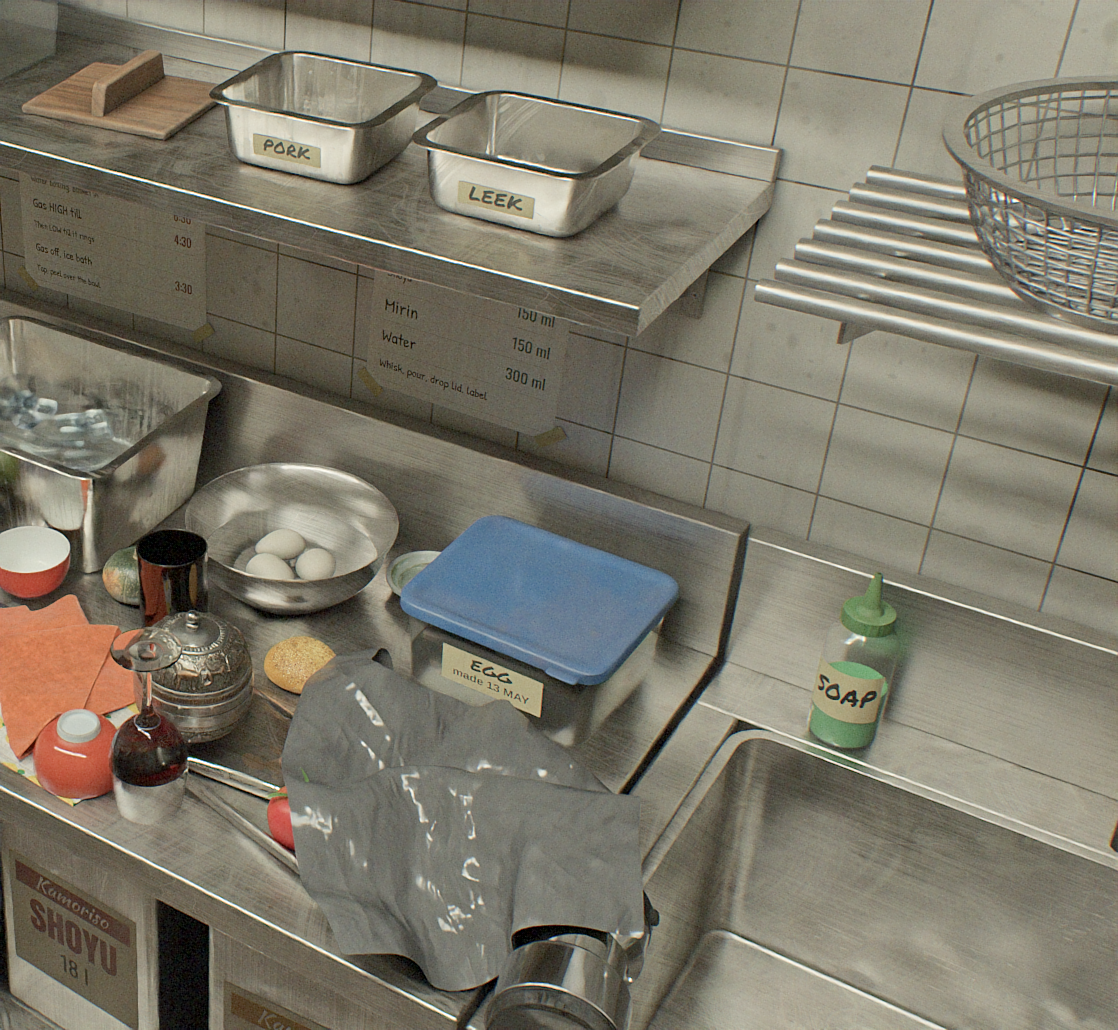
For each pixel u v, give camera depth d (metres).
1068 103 1.441
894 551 1.692
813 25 1.526
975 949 1.693
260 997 1.861
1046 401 1.551
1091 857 1.585
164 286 2.085
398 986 1.467
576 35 1.652
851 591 1.703
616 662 1.655
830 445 1.682
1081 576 1.601
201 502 1.953
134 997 2.015
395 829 1.564
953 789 1.657
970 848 1.648
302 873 1.524
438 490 1.940
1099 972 1.629
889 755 1.696
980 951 1.691
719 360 1.710
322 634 1.868
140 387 2.096
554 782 1.618
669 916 1.686
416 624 1.880
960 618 1.651
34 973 2.135
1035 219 1.381
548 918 1.401
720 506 1.779
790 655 1.773
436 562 1.793
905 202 1.465
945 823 1.651
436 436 1.915
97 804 1.655
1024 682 1.644
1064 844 1.598
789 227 1.613
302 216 1.560
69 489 1.895
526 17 1.673
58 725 1.664
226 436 2.092
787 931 1.812
